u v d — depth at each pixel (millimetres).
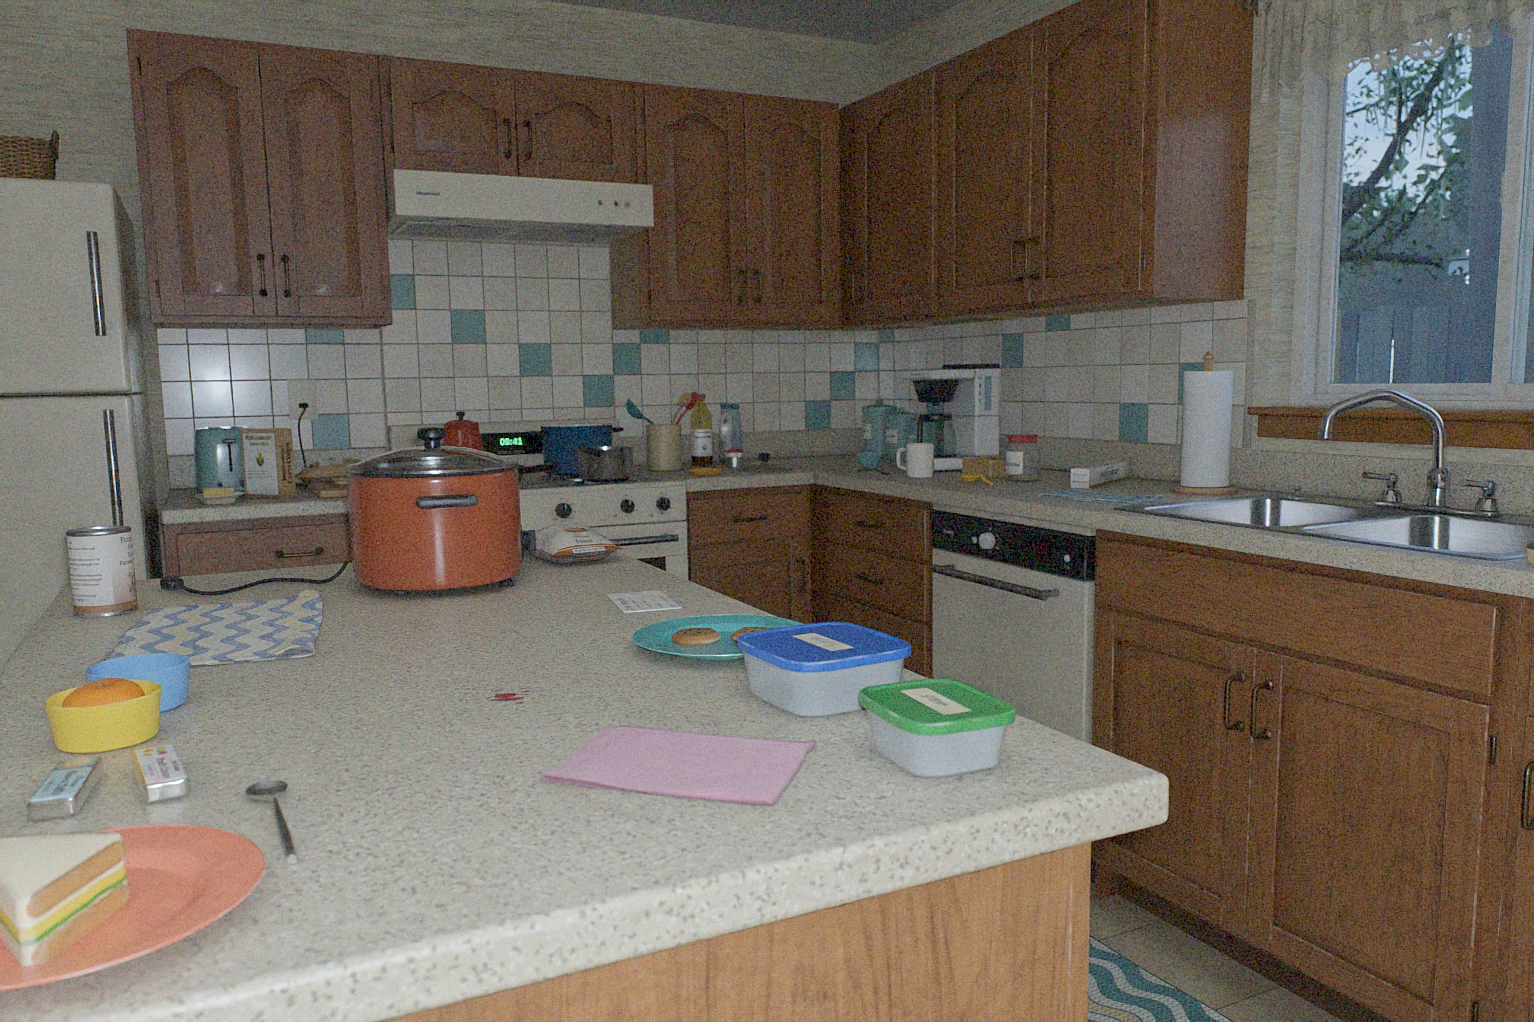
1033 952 825
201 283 3002
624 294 3705
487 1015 644
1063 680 2583
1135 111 2630
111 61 3130
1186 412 2724
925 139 3396
